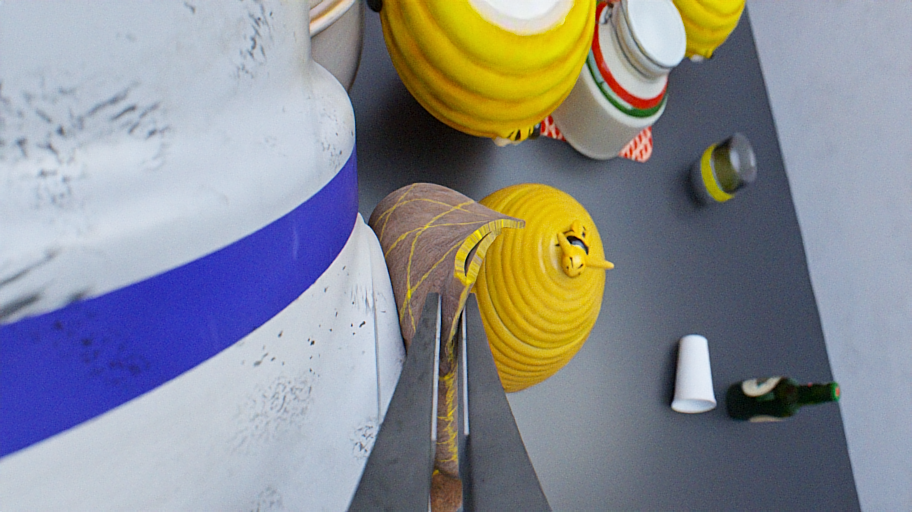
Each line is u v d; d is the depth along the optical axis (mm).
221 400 82
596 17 507
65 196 56
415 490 78
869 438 891
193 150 74
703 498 542
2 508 52
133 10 62
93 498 62
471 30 252
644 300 585
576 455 422
